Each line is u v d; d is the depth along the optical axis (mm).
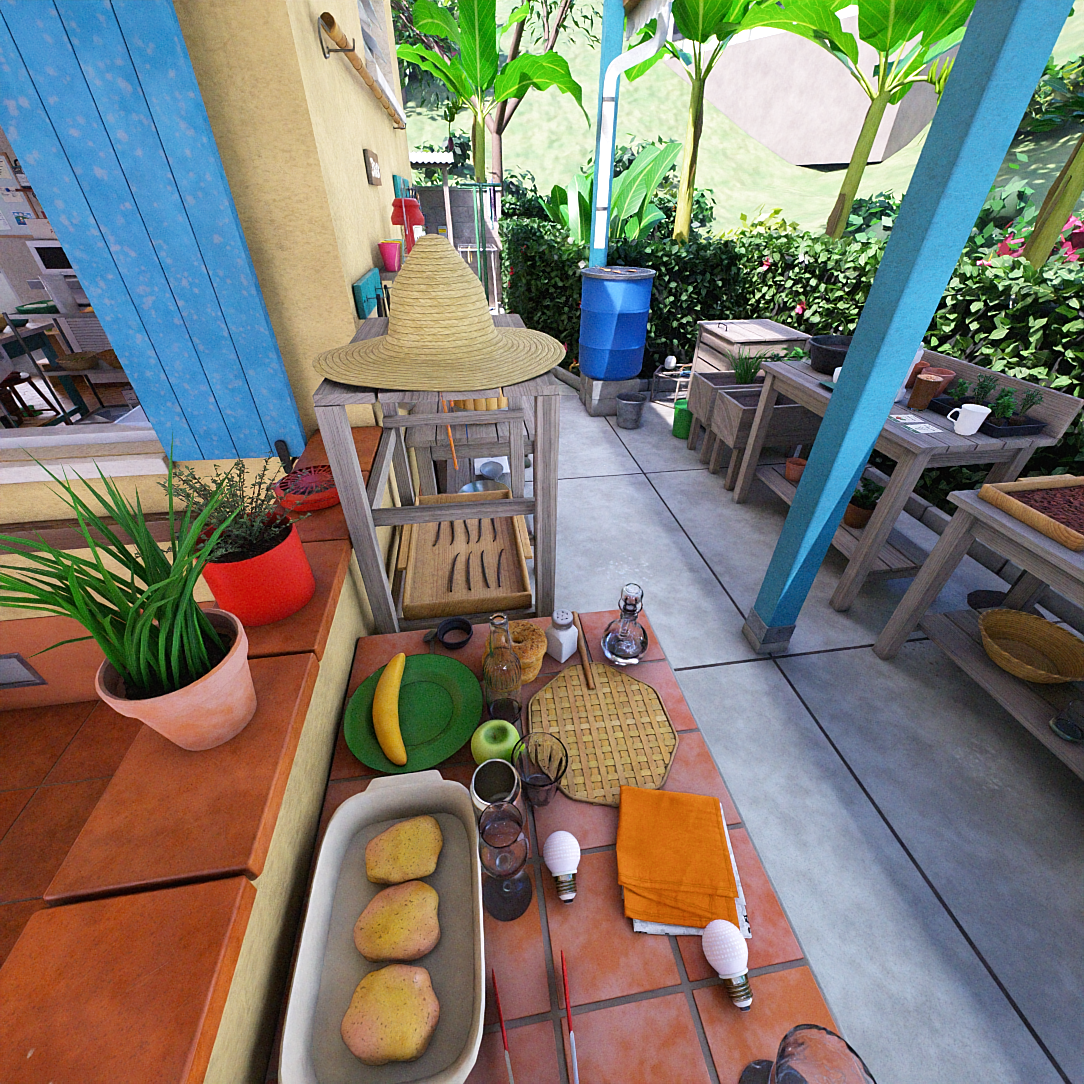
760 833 1399
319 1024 501
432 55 7656
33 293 4533
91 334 4345
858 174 4938
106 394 4477
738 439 2804
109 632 448
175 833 475
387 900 565
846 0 5423
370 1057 462
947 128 1035
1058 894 1278
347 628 900
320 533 899
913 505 2812
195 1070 354
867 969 1153
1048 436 1723
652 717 803
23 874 1309
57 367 3339
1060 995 1116
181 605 468
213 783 516
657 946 561
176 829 478
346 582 920
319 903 560
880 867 1329
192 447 1212
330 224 1050
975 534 1530
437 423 1334
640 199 6001
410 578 1169
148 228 946
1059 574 1316
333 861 606
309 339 1177
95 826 480
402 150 2818
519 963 548
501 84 8159
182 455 1222
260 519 628
